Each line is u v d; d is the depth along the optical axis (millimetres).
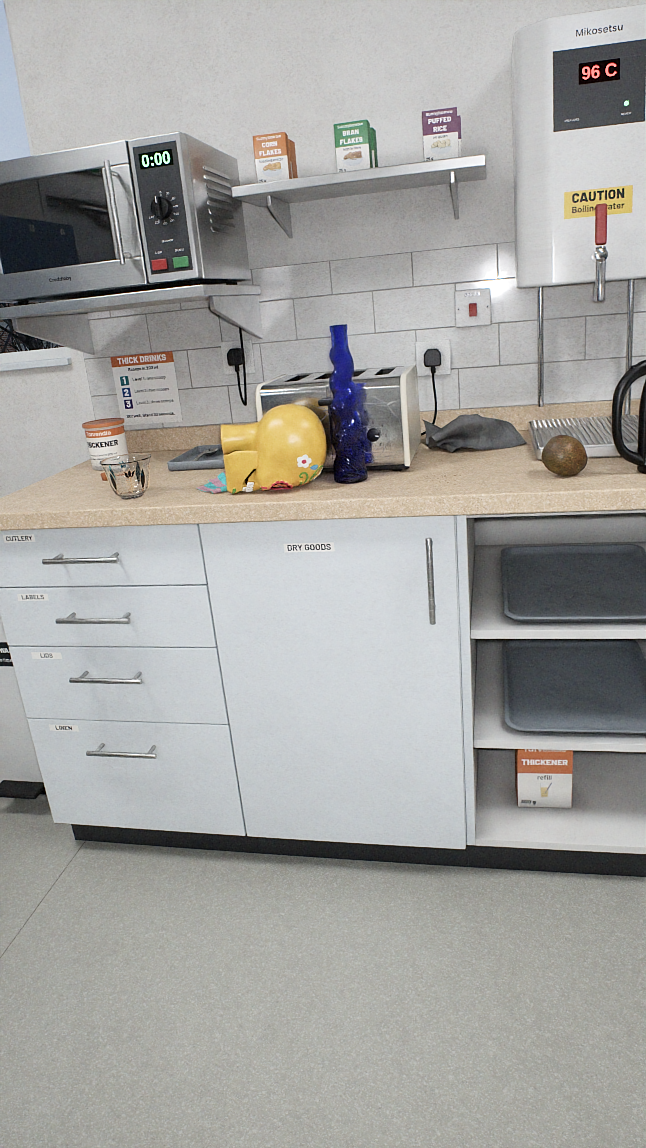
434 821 1622
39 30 1788
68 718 1727
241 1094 1260
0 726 2053
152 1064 1327
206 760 1688
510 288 1778
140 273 1539
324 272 1849
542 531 1934
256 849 1832
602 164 1451
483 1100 1213
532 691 1730
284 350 1934
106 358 2036
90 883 1786
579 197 1479
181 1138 1197
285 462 1429
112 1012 1438
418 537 1411
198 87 1764
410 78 1672
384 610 1476
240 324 1760
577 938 1504
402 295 1831
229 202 1691
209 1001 1444
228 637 1567
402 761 1586
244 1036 1366
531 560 1822
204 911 1670
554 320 1782
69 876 1815
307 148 1764
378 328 1869
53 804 1829
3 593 1644
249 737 1643
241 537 1484
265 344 1939
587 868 1663
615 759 1863
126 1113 1244
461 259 1777
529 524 1934
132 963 1548
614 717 1594
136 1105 1256
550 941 1504
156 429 2063
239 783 1692
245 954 1546
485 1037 1319
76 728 1731
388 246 1803
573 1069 1247
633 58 1380
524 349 1818
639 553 1771
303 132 1754
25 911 1714
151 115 1806
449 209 1749
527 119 1477
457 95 1665
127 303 1552
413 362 1881
